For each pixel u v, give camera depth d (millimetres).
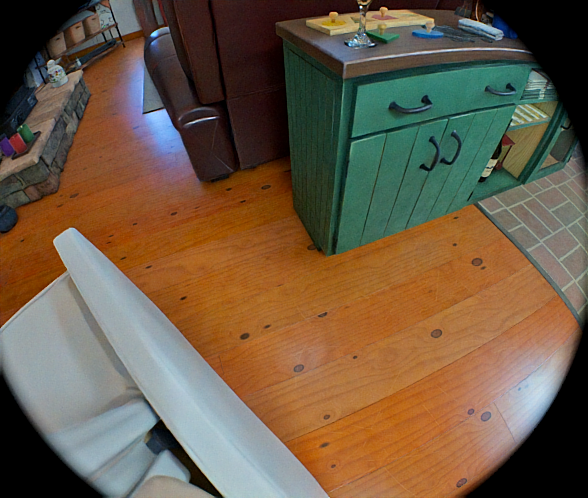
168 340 496
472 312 930
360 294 1011
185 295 1059
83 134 1987
